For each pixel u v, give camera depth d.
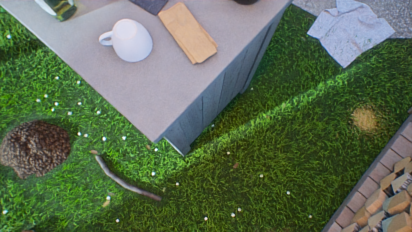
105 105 1.486
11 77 1.499
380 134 1.516
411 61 1.628
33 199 1.376
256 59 1.091
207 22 0.673
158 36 0.659
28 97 1.476
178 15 0.651
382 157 1.396
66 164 1.418
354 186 1.446
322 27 1.645
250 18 0.680
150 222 1.361
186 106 0.625
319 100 1.553
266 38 0.929
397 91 1.584
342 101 1.557
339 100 1.558
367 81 1.590
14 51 1.539
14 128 1.442
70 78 1.519
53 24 0.654
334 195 1.441
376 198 1.272
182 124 0.859
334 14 1.661
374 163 1.424
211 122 1.498
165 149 1.455
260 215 1.403
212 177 1.433
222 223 1.387
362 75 1.597
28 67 1.522
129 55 0.616
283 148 1.484
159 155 1.447
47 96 1.479
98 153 1.437
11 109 1.454
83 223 1.361
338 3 1.685
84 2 0.670
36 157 1.382
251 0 0.664
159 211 1.386
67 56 0.638
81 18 0.660
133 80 0.632
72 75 1.519
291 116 1.525
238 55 0.670
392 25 1.670
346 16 1.657
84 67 0.634
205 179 1.430
